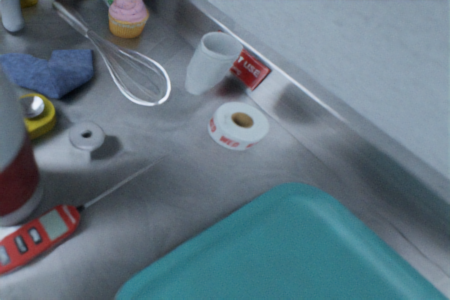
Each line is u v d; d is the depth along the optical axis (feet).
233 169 0.984
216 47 1.074
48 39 1.387
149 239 0.844
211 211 0.896
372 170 0.863
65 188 0.936
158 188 0.940
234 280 0.775
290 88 0.999
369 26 0.805
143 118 1.110
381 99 0.847
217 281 0.773
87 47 1.356
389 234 0.861
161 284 0.755
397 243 0.846
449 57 0.690
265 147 1.039
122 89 1.199
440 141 0.765
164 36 1.413
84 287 0.769
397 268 0.759
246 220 0.832
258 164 0.997
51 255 0.815
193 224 0.872
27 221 0.871
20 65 1.241
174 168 0.984
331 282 0.775
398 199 0.830
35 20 1.476
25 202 0.741
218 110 1.029
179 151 1.024
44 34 1.409
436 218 0.765
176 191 0.934
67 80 1.120
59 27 1.444
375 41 0.806
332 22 0.883
